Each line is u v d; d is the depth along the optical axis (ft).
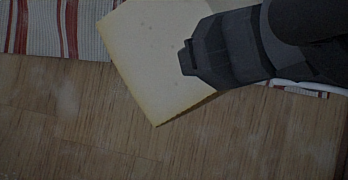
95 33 3.220
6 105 3.280
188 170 3.255
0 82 3.287
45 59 3.293
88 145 3.265
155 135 3.267
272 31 1.990
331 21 1.808
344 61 2.002
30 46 3.288
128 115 3.274
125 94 3.280
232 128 3.267
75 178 3.255
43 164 3.260
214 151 3.260
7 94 3.283
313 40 1.936
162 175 3.254
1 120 3.275
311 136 3.263
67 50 3.257
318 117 3.269
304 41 1.952
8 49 3.290
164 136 3.266
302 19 1.879
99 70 3.289
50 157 3.262
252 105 3.274
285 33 1.957
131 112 3.275
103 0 3.228
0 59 3.295
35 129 3.271
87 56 3.230
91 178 3.254
